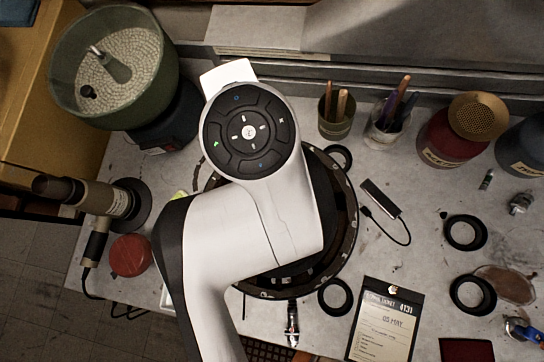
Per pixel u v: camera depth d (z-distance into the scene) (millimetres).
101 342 1619
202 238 256
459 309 593
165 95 580
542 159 543
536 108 617
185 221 264
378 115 683
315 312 638
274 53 586
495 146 640
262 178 215
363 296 626
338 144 689
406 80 500
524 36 438
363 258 645
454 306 595
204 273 254
